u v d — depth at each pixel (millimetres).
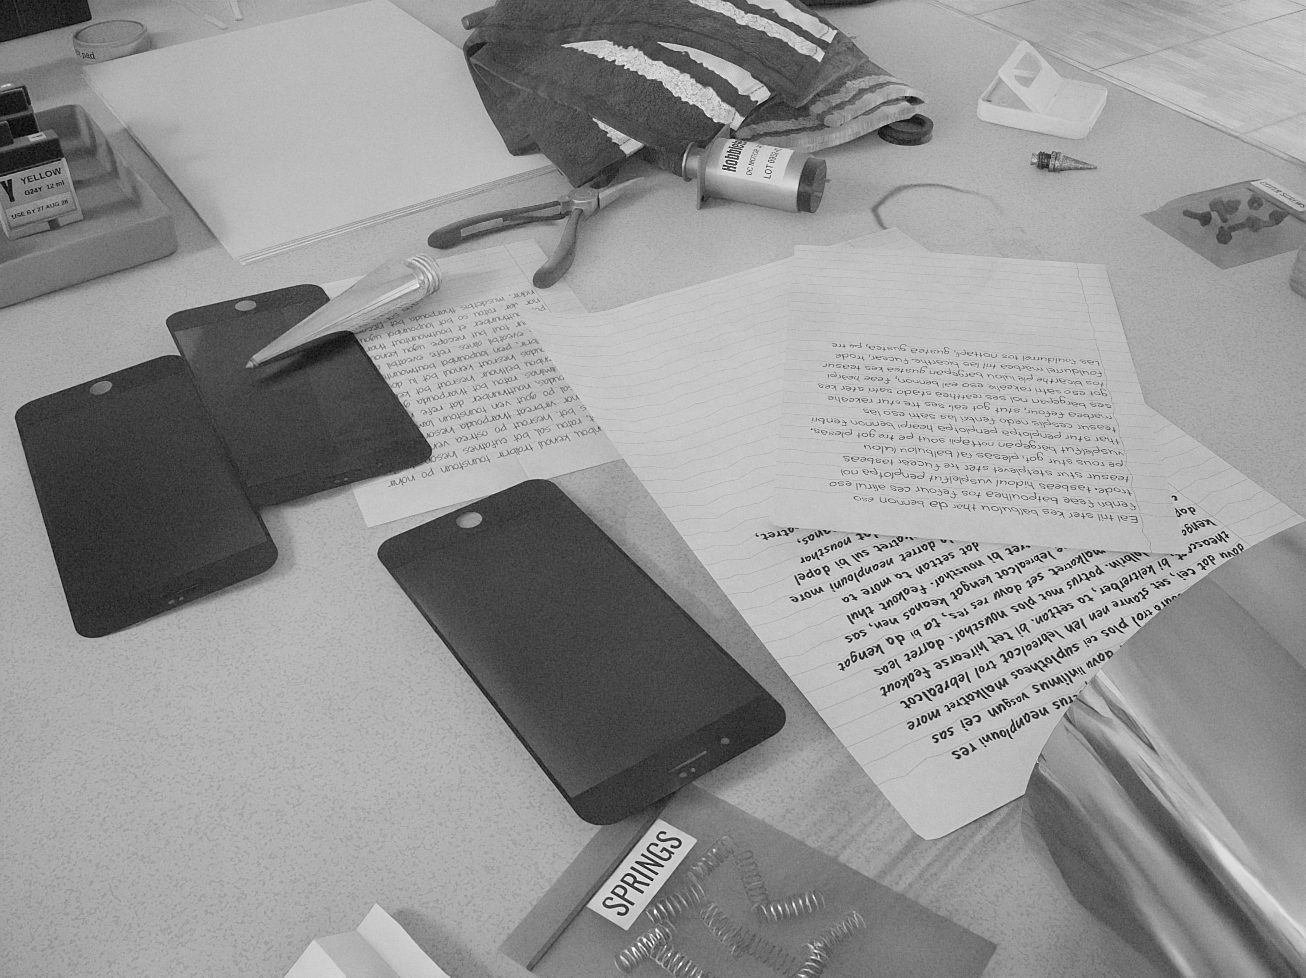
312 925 347
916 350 555
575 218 631
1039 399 527
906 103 715
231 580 445
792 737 396
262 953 340
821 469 493
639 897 344
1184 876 258
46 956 339
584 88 679
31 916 348
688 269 611
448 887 356
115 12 893
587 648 417
